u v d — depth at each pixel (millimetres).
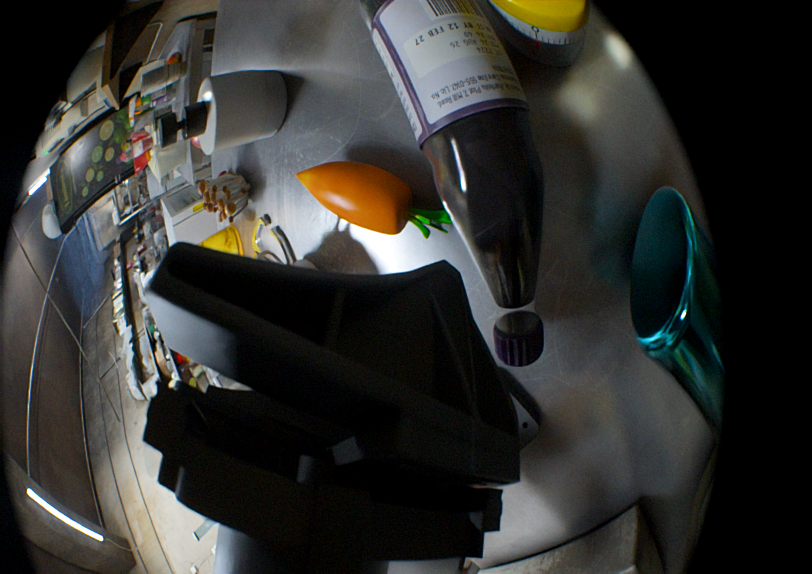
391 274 71
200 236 1141
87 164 608
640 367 80
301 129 200
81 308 2614
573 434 144
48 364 1019
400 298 80
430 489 77
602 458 124
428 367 74
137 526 1674
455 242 163
